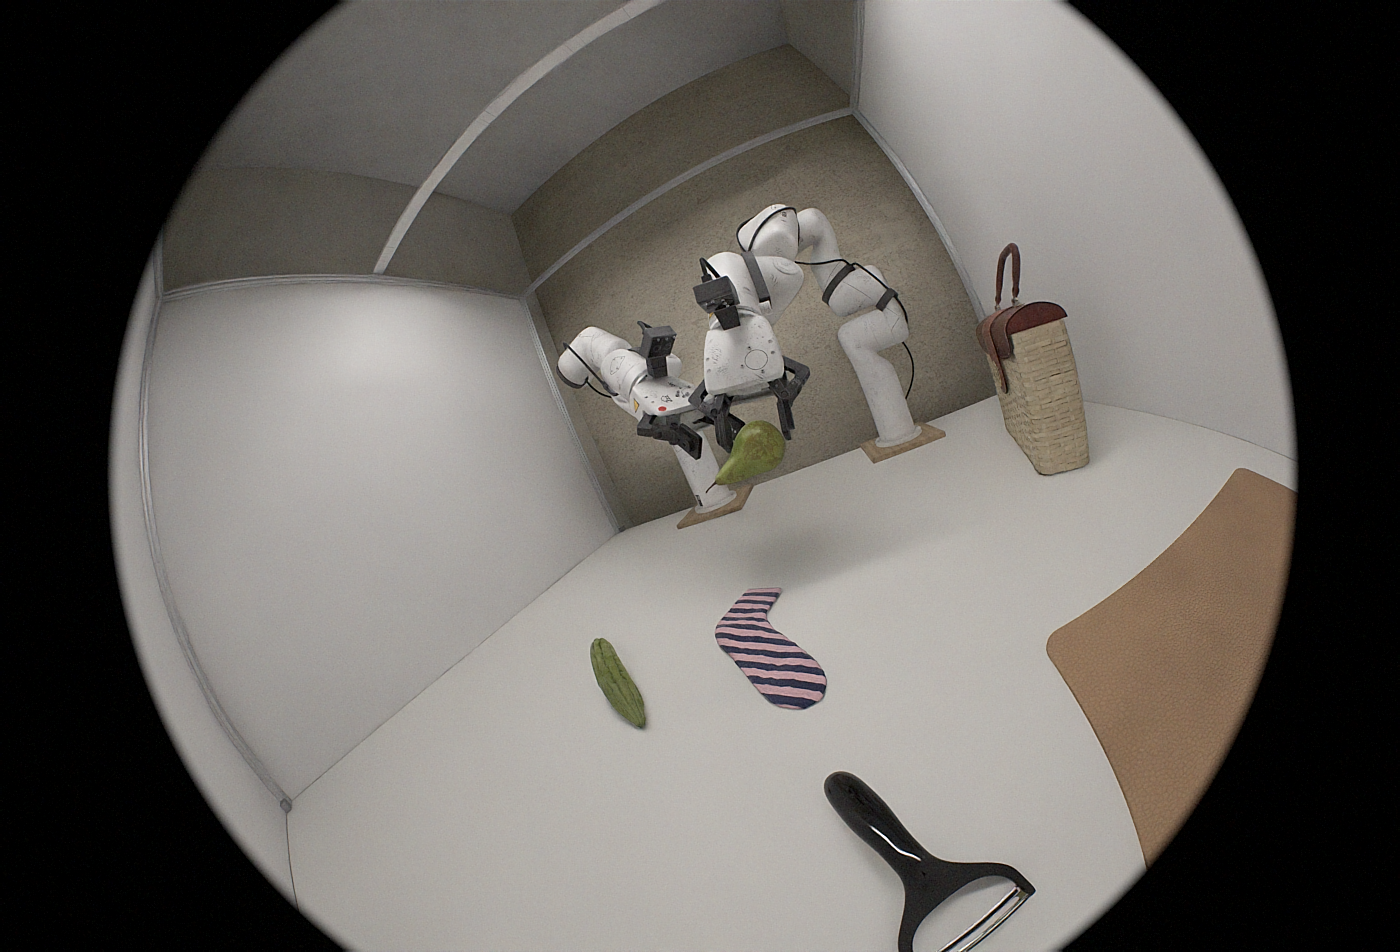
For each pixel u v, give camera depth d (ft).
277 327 0.879
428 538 1.915
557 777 0.682
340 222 1.423
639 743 0.775
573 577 2.821
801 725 0.657
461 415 2.481
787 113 2.515
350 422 1.502
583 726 0.907
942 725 0.458
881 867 0.237
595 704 1.017
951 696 0.510
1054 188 0.649
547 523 3.058
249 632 0.476
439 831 0.410
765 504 2.578
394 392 1.890
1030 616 0.541
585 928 0.199
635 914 0.246
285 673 0.606
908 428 2.301
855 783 0.404
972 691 0.485
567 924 0.203
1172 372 0.407
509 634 1.988
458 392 2.497
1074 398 0.778
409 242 2.335
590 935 0.183
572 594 2.368
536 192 3.826
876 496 1.761
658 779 0.625
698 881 0.319
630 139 3.178
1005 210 1.160
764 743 0.647
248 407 0.710
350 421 1.503
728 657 1.050
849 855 0.289
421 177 2.236
